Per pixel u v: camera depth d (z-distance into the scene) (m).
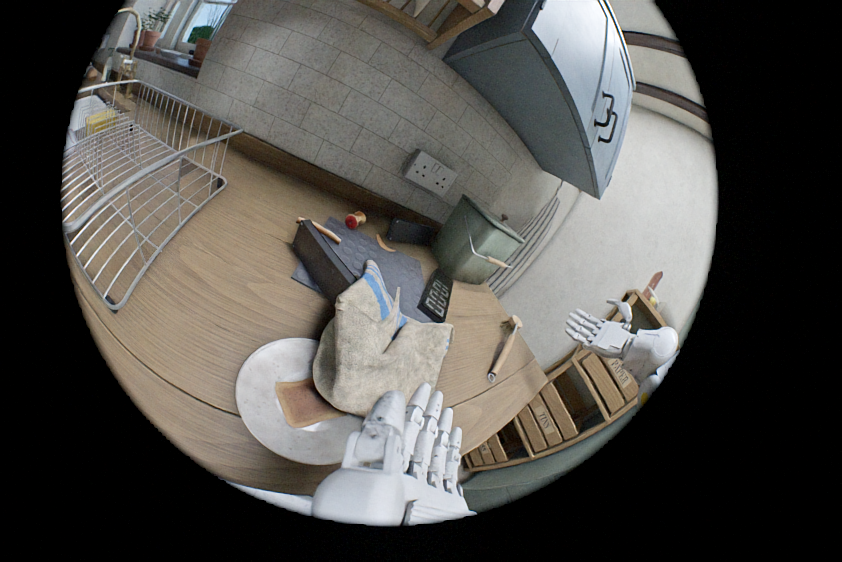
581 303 0.590
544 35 0.150
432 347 0.193
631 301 0.216
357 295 0.171
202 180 0.248
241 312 0.143
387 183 0.561
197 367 0.056
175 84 0.255
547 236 0.941
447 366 0.210
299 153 0.471
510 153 0.599
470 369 0.214
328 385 0.098
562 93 0.220
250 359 0.096
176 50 0.313
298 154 0.472
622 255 0.455
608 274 0.504
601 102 0.219
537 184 0.711
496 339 0.311
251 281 0.185
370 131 0.486
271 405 0.071
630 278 0.350
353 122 0.466
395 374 0.134
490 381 0.188
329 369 0.122
